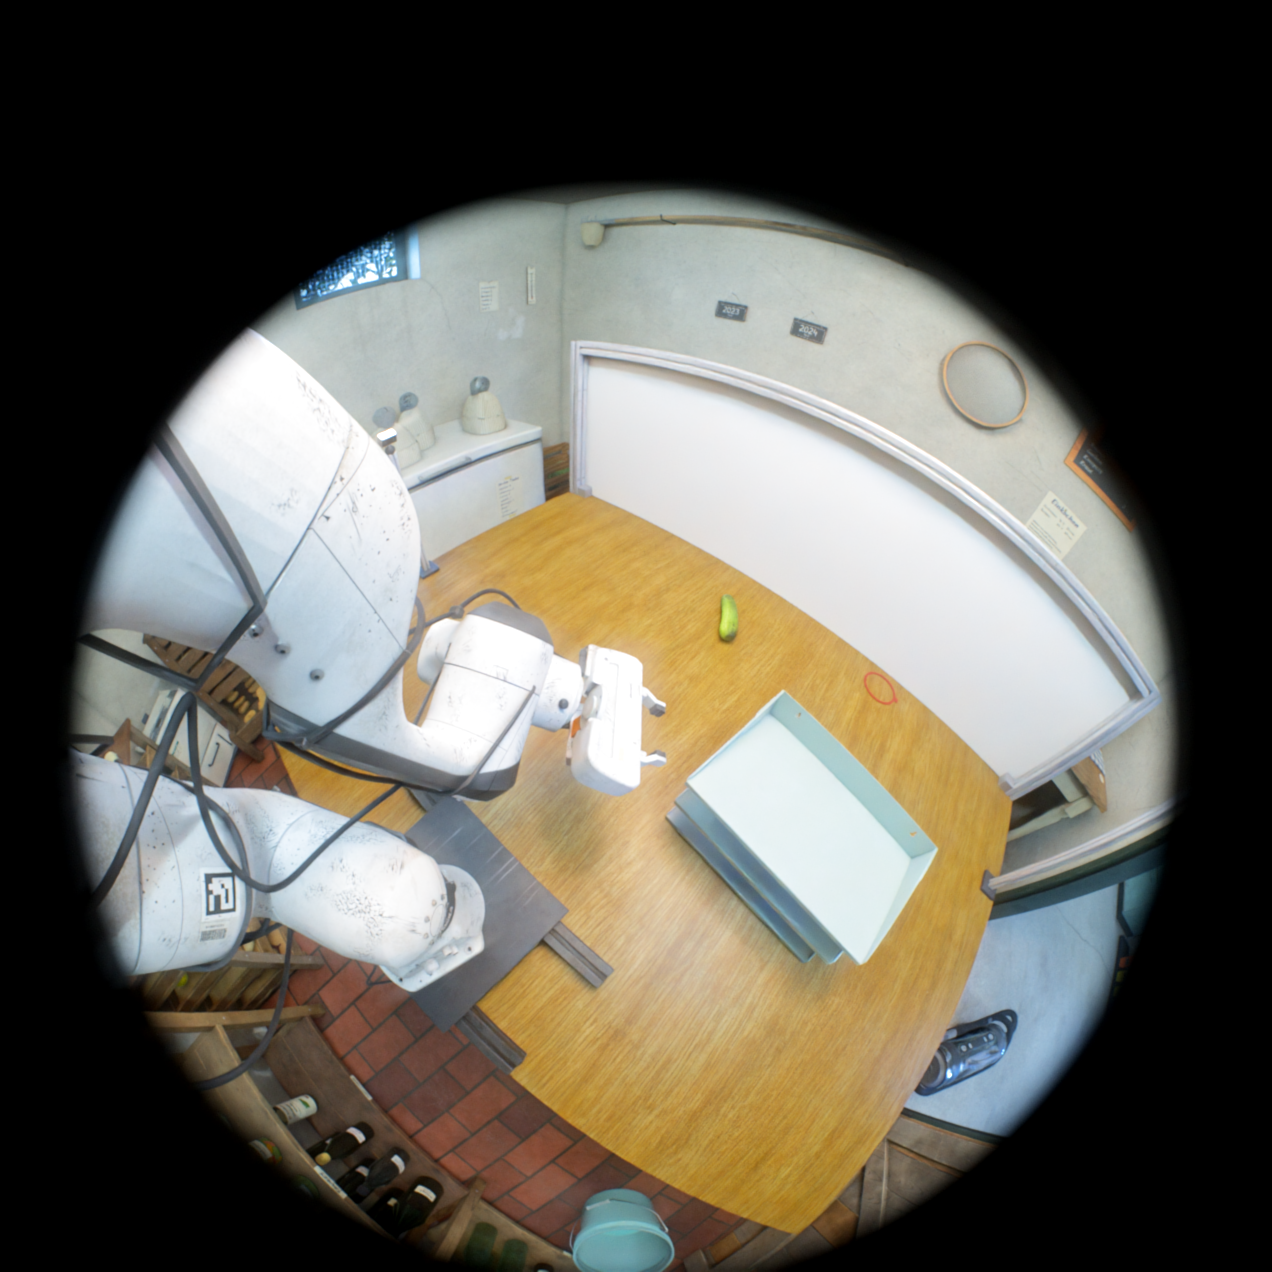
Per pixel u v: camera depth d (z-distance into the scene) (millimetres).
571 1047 494
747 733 622
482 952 519
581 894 621
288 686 122
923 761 805
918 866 500
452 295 951
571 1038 501
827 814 560
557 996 535
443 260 746
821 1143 393
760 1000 545
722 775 561
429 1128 804
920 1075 443
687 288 982
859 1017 522
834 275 613
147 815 84
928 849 503
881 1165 538
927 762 805
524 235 816
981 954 1189
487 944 526
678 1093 461
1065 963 1082
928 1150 462
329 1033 915
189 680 84
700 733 791
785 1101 448
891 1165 521
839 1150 379
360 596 118
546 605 941
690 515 1056
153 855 81
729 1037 513
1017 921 1256
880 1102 425
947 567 635
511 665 308
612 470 1111
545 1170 776
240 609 78
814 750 622
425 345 1106
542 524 1131
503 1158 785
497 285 1030
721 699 838
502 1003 519
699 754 768
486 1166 755
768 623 976
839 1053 489
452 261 776
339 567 102
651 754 508
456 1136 806
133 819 59
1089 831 763
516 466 1473
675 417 836
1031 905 953
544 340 1497
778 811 545
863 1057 480
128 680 836
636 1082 469
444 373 1305
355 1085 749
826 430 623
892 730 842
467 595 946
